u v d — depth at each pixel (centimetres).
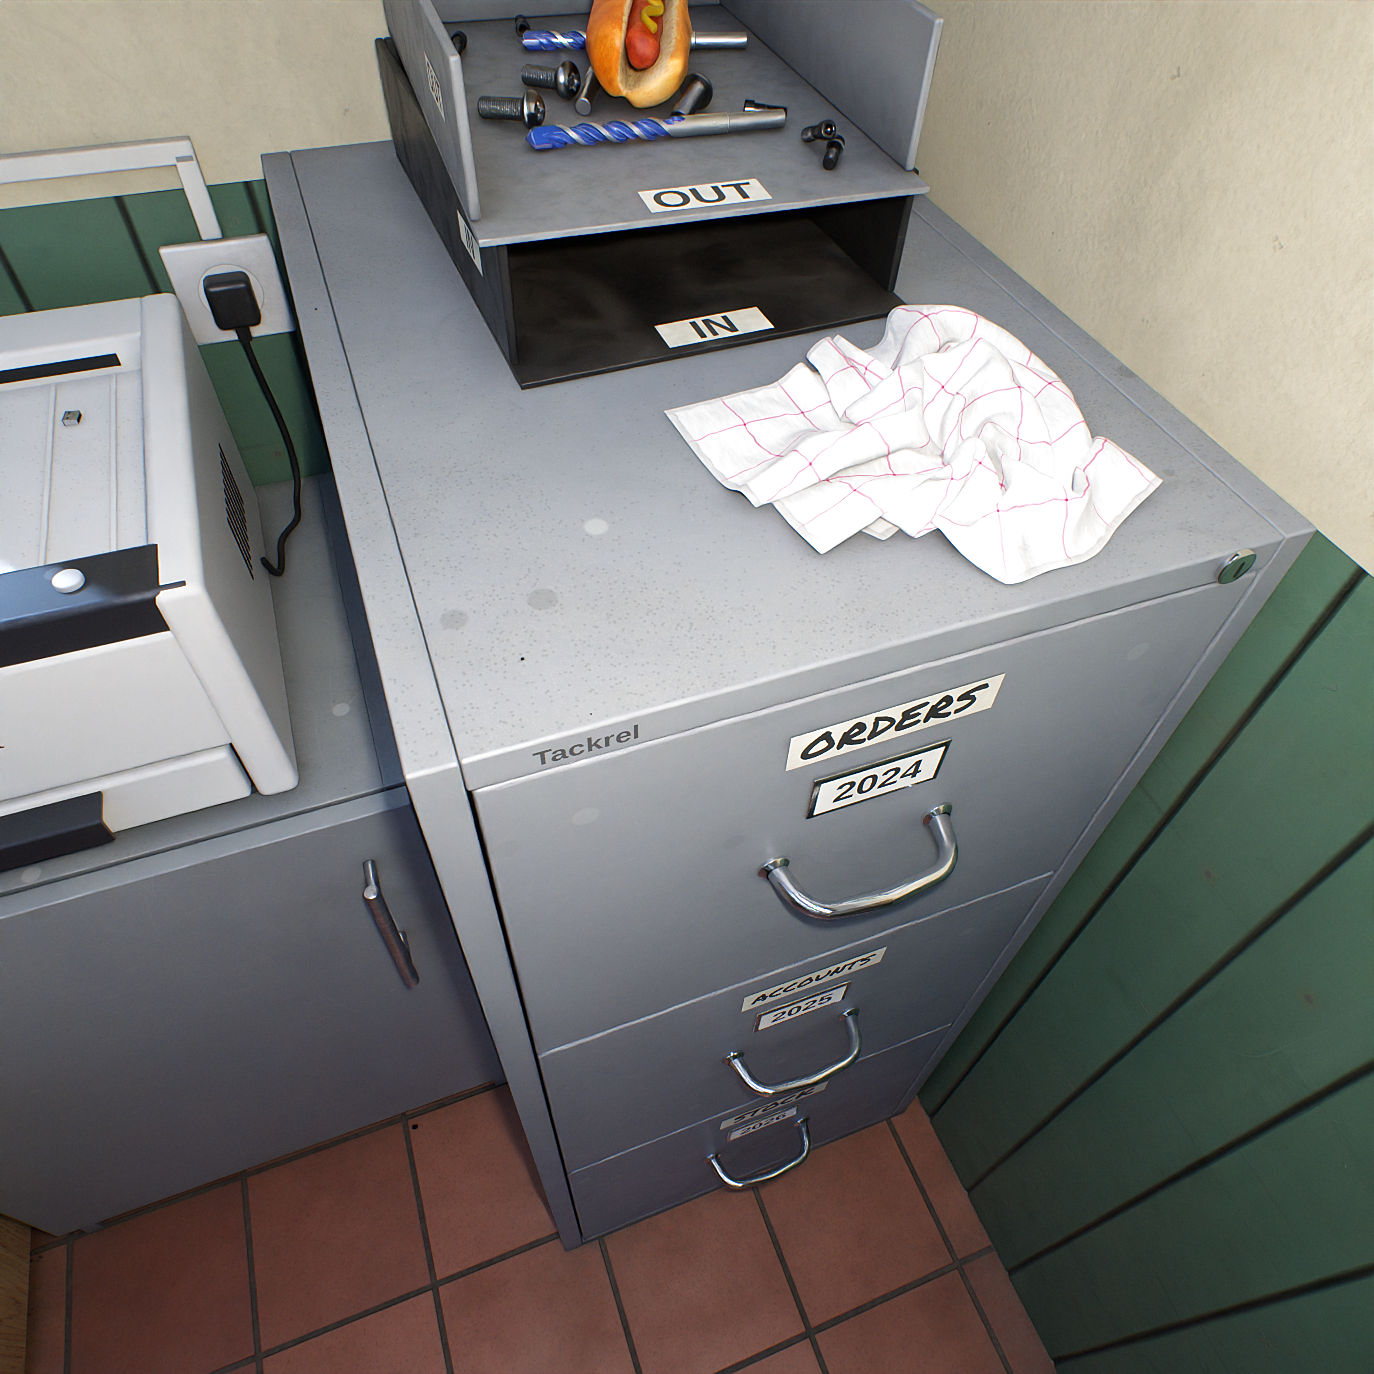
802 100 62.3
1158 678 55.9
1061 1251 101.7
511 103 57.0
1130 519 49.4
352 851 74.2
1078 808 66.9
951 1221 119.8
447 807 40.2
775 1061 87.0
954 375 52.1
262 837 70.0
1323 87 46.2
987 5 65.7
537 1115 74.1
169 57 68.2
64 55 66.0
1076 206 62.8
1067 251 64.6
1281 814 59.7
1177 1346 85.5
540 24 70.2
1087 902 81.4
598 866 48.5
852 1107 113.7
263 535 90.5
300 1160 121.8
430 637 42.6
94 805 63.3
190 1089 93.6
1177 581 48.2
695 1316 112.5
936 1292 114.9
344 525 91.7
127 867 68.1
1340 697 53.7
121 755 62.7
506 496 48.9
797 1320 112.6
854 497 46.6
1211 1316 80.1
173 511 59.3
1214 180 52.9
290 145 74.8
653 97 58.6
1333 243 47.7
